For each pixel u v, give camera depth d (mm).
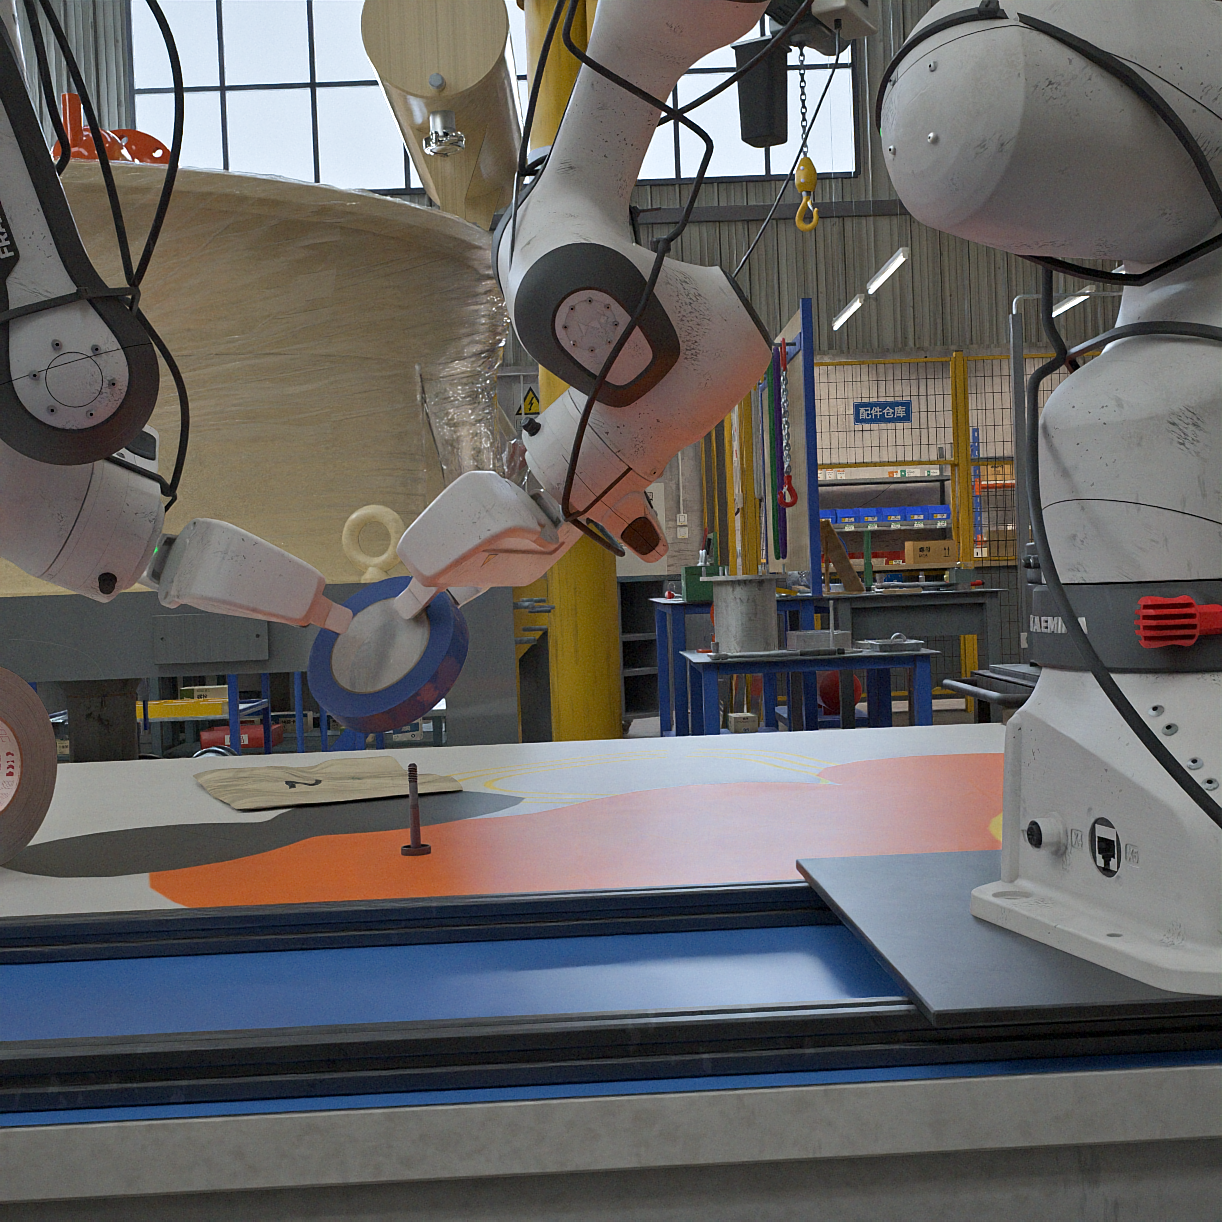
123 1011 672
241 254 2142
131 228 2070
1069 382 672
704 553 5972
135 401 887
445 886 924
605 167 1074
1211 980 537
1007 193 612
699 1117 540
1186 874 565
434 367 2417
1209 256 665
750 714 7174
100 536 973
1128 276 683
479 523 1026
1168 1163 556
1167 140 613
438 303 2433
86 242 2049
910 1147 543
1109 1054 558
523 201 1096
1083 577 652
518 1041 549
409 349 2359
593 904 777
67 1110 544
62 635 1925
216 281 2122
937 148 616
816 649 5084
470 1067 549
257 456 2153
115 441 897
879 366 13119
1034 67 592
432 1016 645
